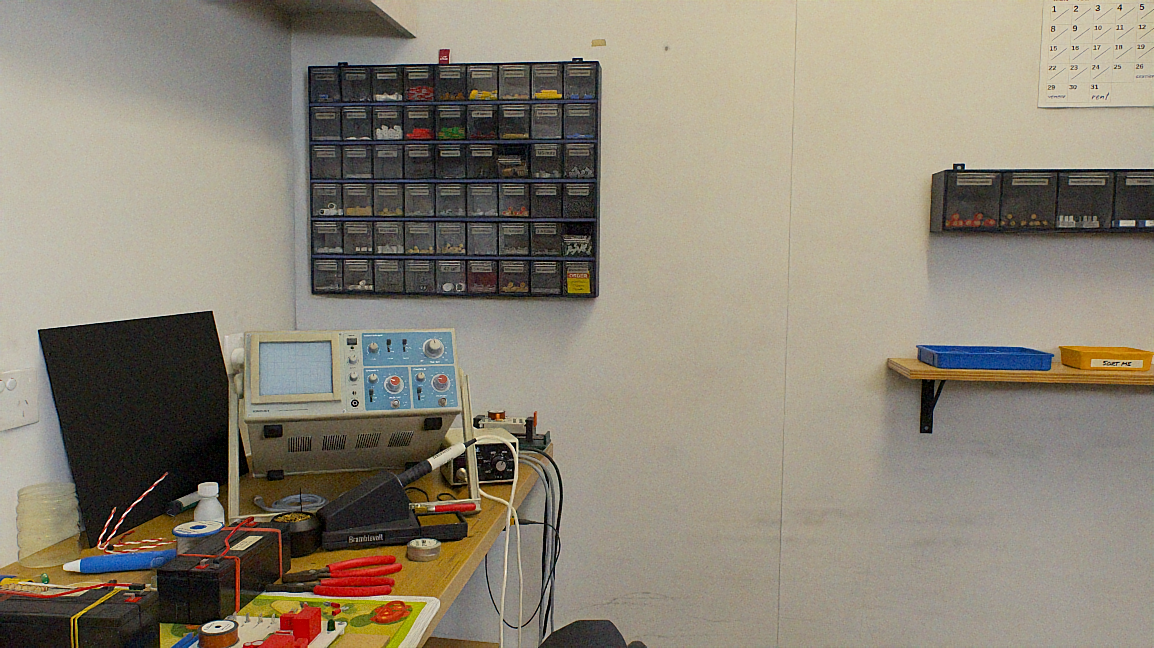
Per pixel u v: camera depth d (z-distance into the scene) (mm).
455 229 1859
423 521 1275
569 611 1968
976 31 1762
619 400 1914
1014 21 1752
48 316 1222
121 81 1367
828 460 1869
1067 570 1827
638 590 1944
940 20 1768
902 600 1874
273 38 1858
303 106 1947
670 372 1895
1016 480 1824
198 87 1580
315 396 1327
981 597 1853
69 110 1254
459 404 1392
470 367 1949
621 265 1889
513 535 1969
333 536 1213
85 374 1272
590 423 1926
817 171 1822
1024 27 1750
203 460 1516
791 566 1897
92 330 1305
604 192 1880
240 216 1736
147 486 1359
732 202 1849
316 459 1549
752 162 1837
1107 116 1745
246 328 1769
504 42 1880
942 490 1845
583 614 1964
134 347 1393
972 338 1812
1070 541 1821
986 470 1830
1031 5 1745
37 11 1190
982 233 1792
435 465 1314
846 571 1884
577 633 551
